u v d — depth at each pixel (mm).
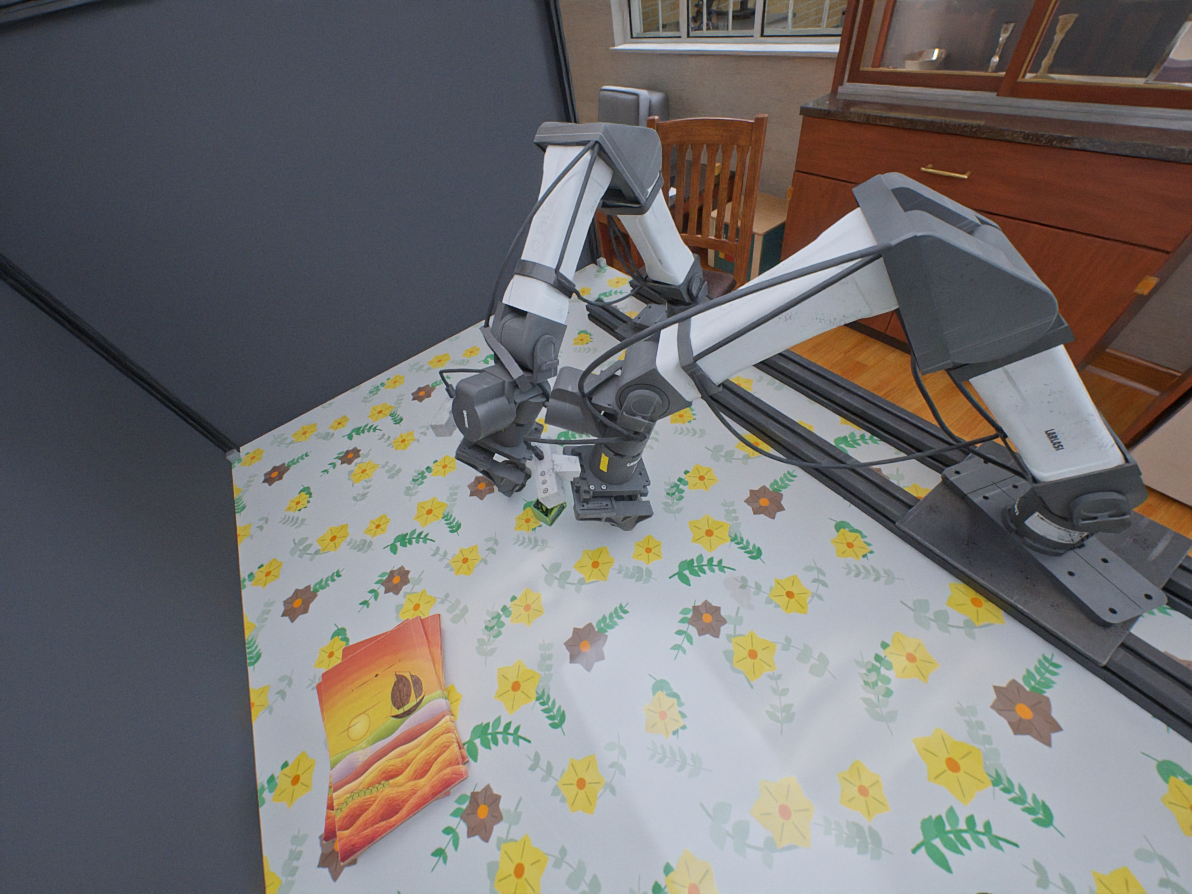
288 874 451
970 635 479
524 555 642
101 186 627
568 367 474
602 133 434
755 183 1534
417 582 645
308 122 712
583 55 3239
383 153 790
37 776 336
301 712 554
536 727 497
